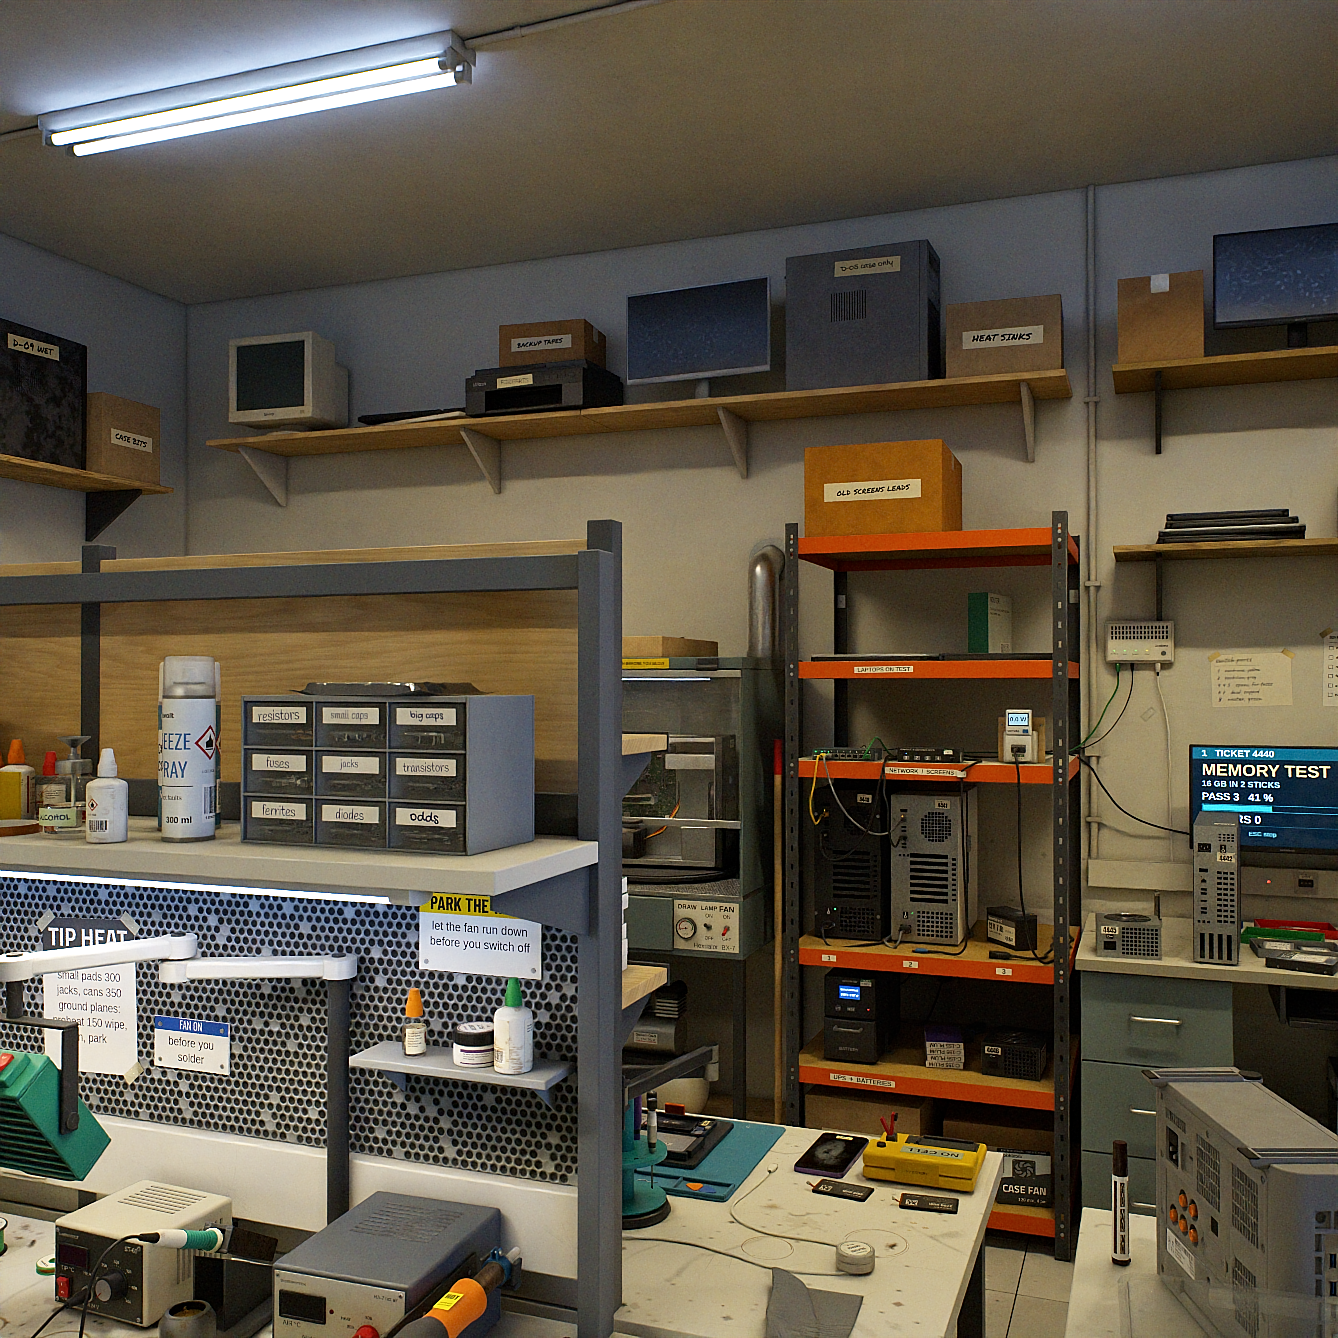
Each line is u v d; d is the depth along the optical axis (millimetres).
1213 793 3539
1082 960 3166
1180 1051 3112
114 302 4695
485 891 1111
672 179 3789
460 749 1221
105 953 1357
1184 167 3702
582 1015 1320
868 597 4073
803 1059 3547
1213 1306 1270
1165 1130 1391
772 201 3962
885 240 4067
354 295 4772
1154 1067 3136
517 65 3089
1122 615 3802
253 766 1300
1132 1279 1423
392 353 4711
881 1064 3501
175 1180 1520
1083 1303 1368
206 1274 1350
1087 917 3727
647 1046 3848
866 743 4070
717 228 4198
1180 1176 1350
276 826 1351
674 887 3680
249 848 1258
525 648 1427
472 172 3736
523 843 1296
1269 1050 3649
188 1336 1268
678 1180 1736
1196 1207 1317
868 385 3777
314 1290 1214
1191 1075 1400
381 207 4011
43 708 1676
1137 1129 3144
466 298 4603
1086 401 3821
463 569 1391
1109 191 3829
